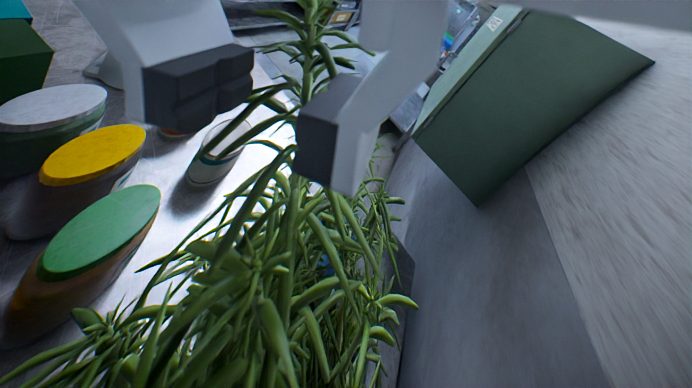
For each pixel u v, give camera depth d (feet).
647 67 1.229
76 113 1.177
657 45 1.280
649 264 0.790
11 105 1.121
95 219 0.966
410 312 1.597
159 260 0.393
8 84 1.267
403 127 5.701
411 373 1.332
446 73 2.476
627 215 0.899
